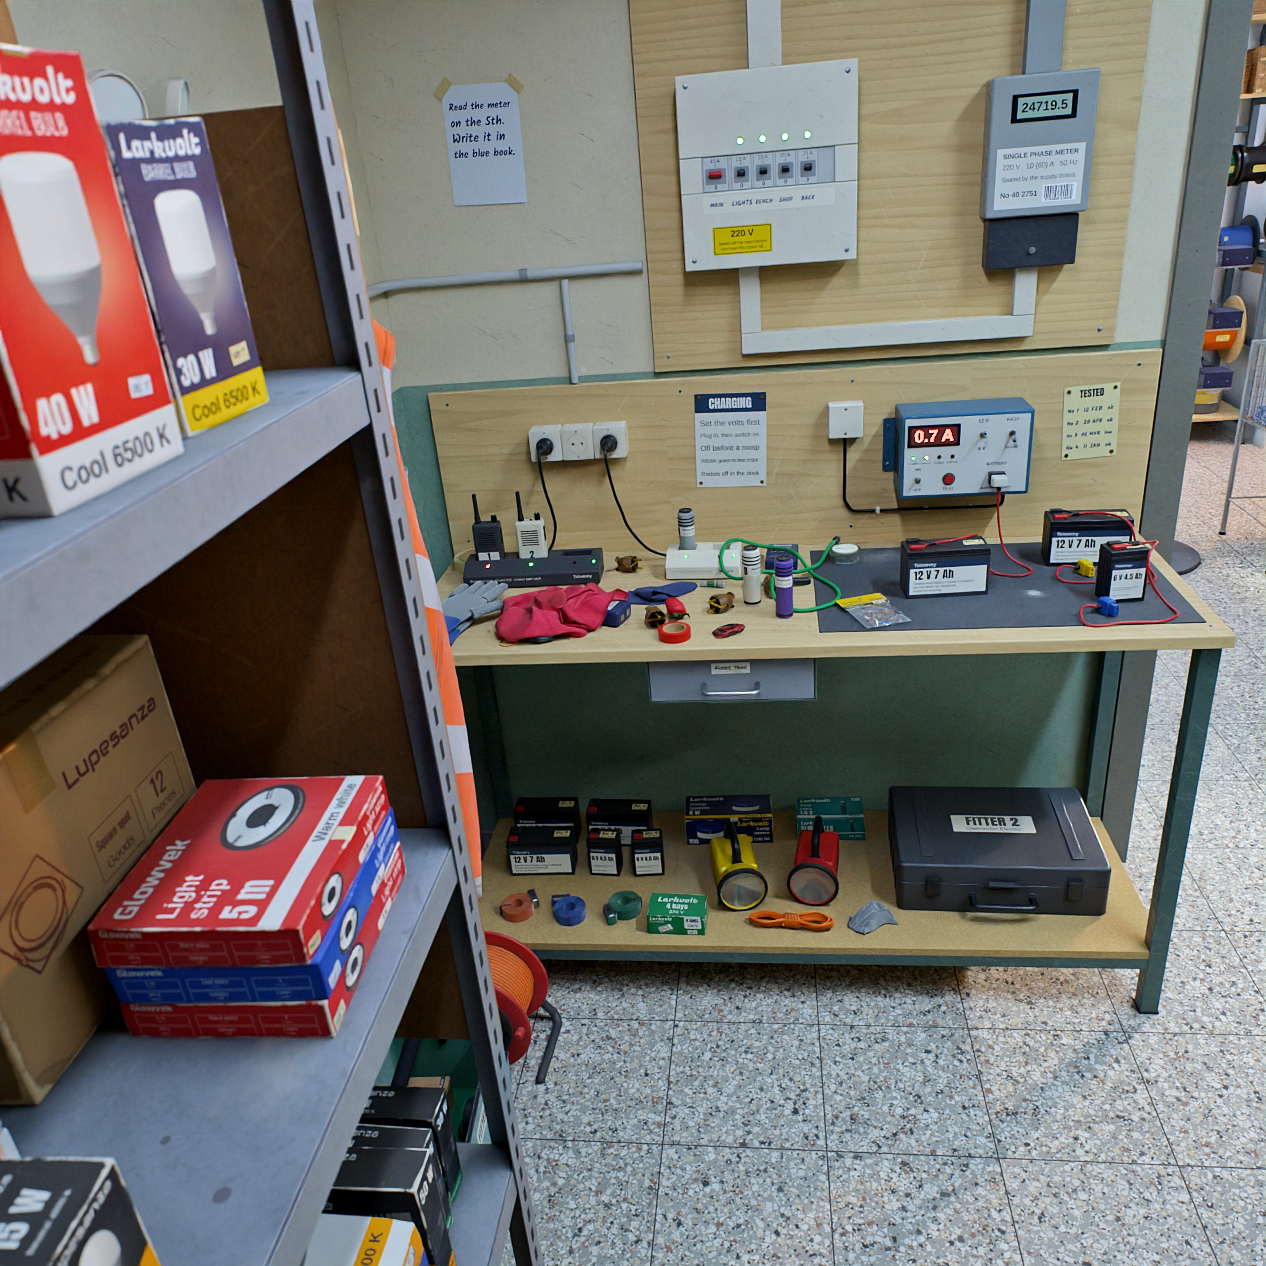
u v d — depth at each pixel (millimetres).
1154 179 1897
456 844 1050
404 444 2232
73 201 533
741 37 1860
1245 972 2177
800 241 1926
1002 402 2035
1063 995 2161
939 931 2136
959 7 1804
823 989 2232
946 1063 2029
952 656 2351
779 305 2051
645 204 1999
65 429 528
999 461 2021
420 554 1057
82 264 539
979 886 2146
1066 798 2312
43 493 517
